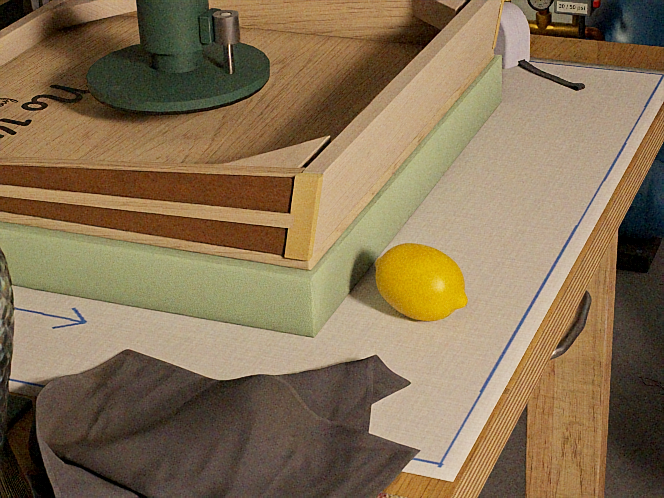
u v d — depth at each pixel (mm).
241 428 976
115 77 1323
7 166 1163
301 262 1100
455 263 1118
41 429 1009
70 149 1290
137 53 1374
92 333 1135
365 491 944
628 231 2949
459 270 1115
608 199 1301
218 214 1105
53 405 1027
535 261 1207
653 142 1445
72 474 934
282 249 1100
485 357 1083
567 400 1751
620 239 3017
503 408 1035
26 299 1185
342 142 1114
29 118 1355
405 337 1112
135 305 1164
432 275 1100
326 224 1113
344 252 1146
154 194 1121
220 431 980
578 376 1731
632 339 2756
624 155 1380
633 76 1550
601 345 1702
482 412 1021
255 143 1286
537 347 1105
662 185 2905
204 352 1104
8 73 1458
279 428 989
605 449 1795
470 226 1266
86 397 1054
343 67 1437
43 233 1171
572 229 1254
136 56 1366
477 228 1262
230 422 984
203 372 1080
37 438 942
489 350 1091
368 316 1141
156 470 954
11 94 1409
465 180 1346
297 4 1512
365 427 1009
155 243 1143
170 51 1301
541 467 1807
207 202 1106
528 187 1328
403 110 1221
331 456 979
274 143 1284
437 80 1297
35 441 970
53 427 1019
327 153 1098
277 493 945
